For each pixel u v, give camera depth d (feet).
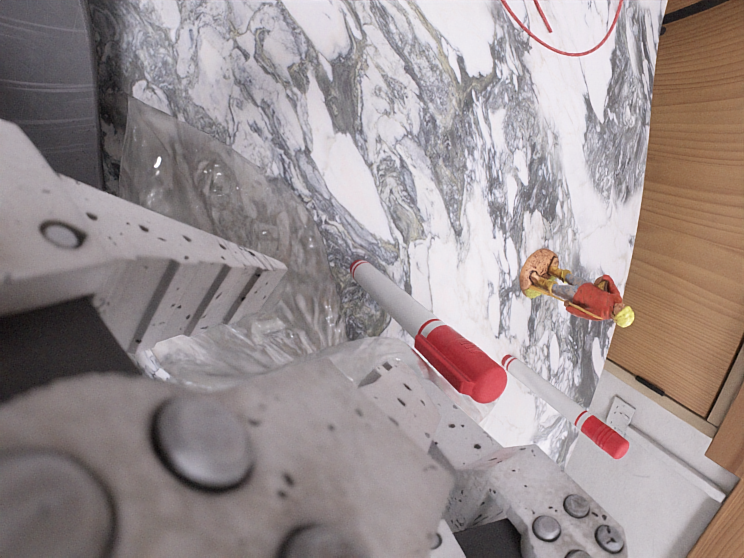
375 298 0.668
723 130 1.013
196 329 0.237
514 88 0.798
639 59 0.920
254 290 0.271
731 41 0.964
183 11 0.509
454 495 0.289
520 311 1.037
